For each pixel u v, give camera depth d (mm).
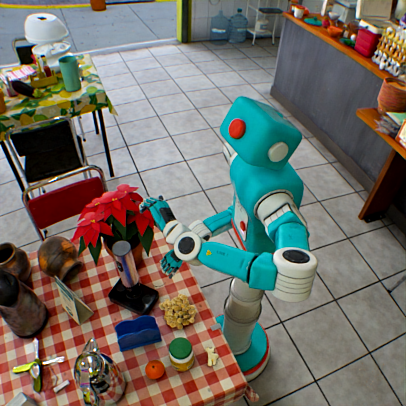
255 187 797
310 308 2105
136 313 1136
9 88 1783
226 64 3837
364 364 1947
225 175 2654
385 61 2132
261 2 4089
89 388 810
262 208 808
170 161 2685
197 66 3735
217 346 1112
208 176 2628
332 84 2588
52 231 2204
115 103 3128
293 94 3114
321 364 1922
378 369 1939
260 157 684
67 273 1165
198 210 2426
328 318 2082
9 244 1050
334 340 2009
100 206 987
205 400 1018
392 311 2161
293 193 831
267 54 4173
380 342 2033
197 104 3211
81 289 1162
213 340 1122
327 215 2544
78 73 1813
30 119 1783
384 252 2421
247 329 1502
